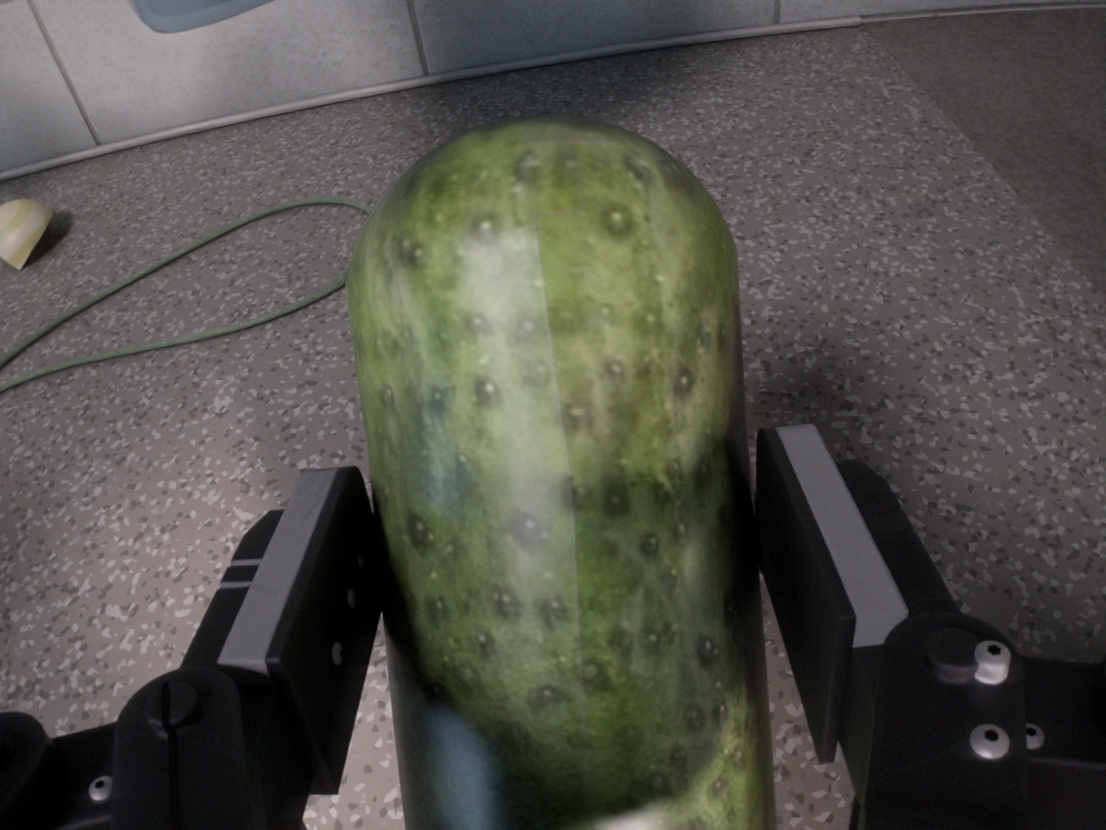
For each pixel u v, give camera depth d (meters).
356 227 0.360
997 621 0.202
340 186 0.386
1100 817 0.061
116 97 0.433
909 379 0.262
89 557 0.254
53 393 0.312
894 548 0.086
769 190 0.341
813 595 0.082
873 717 0.064
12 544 0.262
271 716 0.076
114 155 0.449
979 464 0.236
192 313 0.335
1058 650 0.193
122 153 0.449
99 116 0.440
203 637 0.086
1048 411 0.245
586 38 0.441
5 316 0.355
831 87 0.396
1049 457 0.234
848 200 0.331
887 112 0.374
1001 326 0.272
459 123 0.413
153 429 0.291
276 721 0.077
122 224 0.394
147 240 0.379
